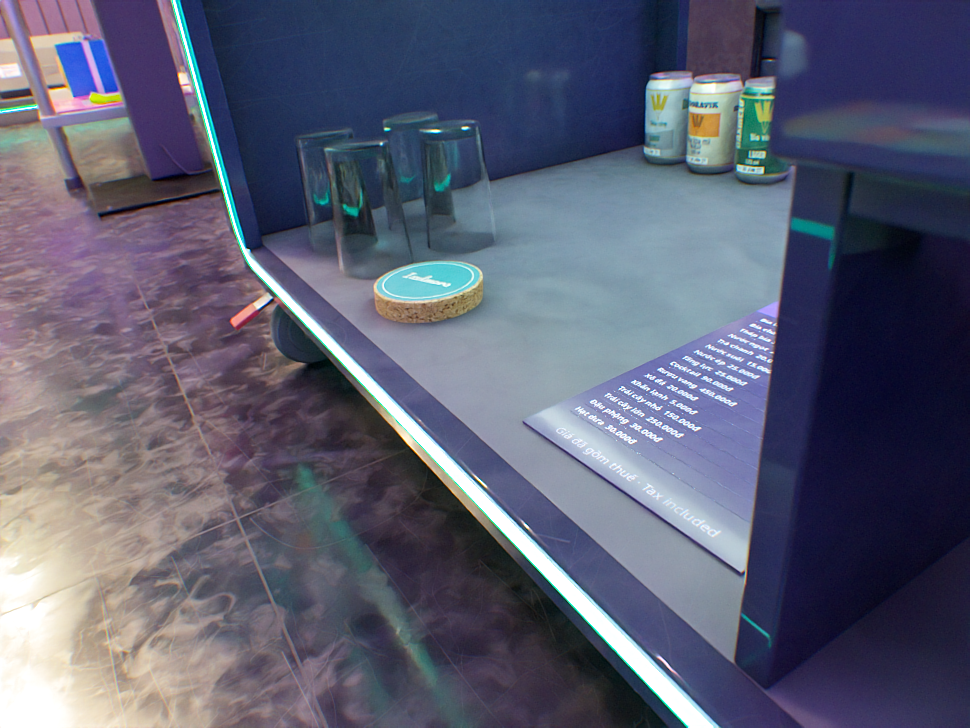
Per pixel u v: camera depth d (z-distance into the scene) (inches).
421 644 18.88
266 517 24.22
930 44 4.74
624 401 16.86
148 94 71.92
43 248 57.39
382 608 20.12
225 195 30.24
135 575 22.26
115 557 23.10
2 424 31.77
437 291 22.33
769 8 54.17
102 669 19.10
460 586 20.60
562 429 16.04
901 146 5.12
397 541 22.55
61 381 35.15
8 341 40.42
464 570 21.16
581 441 15.55
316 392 31.77
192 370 34.91
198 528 24.03
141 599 21.30
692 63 63.01
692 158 35.01
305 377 33.16
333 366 33.91
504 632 18.99
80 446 29.48
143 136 73.08
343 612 20.12
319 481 25.79
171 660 19.16
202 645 19.53
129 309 43.23
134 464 27.90
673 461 14.62
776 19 55.70
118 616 20.77
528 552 13.32
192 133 75.46
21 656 19.76
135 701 18.10
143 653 19.46
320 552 22.42
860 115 5.31
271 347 36.47
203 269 48.84
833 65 5.37
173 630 20.10
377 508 24.11
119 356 37.19
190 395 32.60
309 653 18.95
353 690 17.81
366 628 19.53
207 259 50.78
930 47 4.75
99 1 66.96
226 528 23.90
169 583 21.80
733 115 33.46
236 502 25.12
